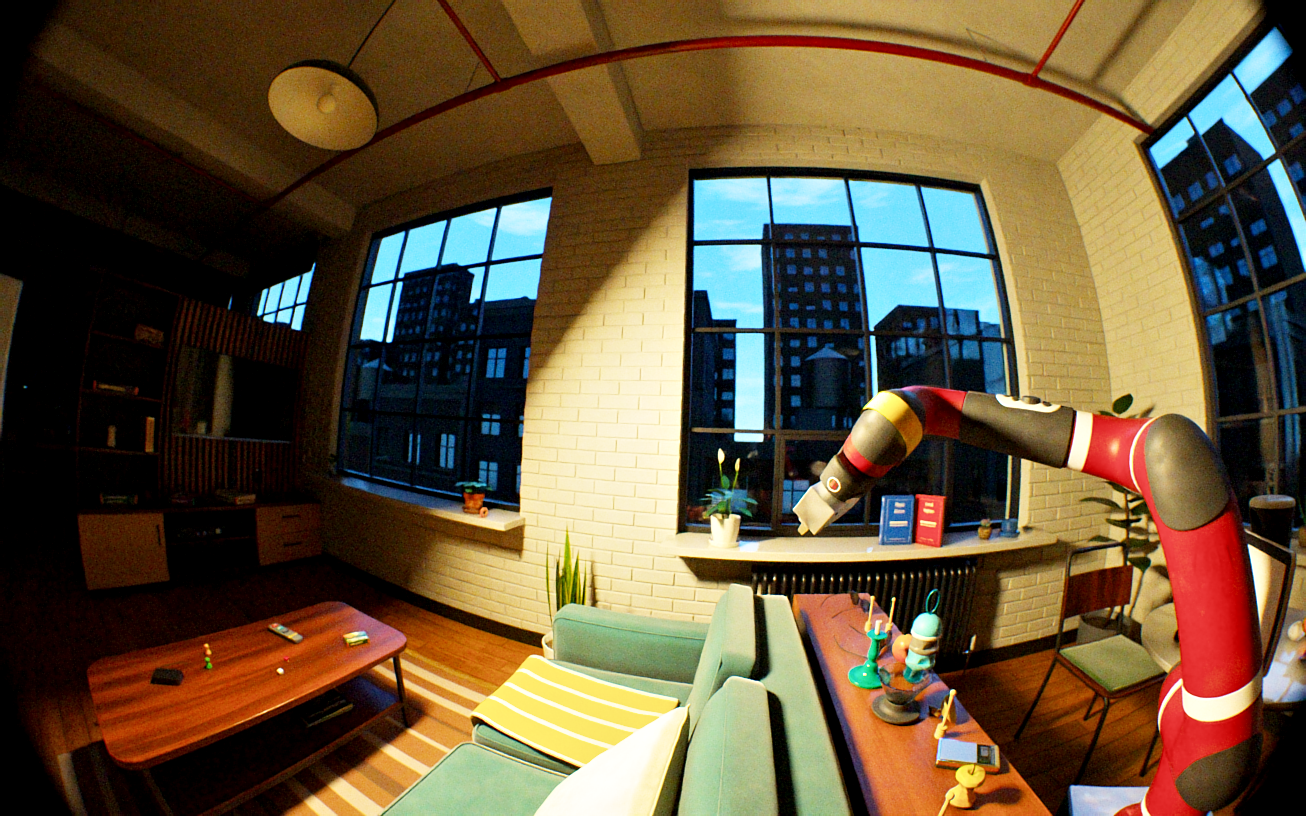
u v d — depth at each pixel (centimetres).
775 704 55.5
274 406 224.0
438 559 212.4
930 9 99.6
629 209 214.8
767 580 160.9
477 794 52.4
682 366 196.7
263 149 170.0
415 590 213.8
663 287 204.0
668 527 186.9
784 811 30.5
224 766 34.1
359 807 55.5
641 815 31.9
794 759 40.5
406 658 149.4
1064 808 20.6
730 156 206.8
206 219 222.5
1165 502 16.7
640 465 194.0
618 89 165.7
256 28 80.4
